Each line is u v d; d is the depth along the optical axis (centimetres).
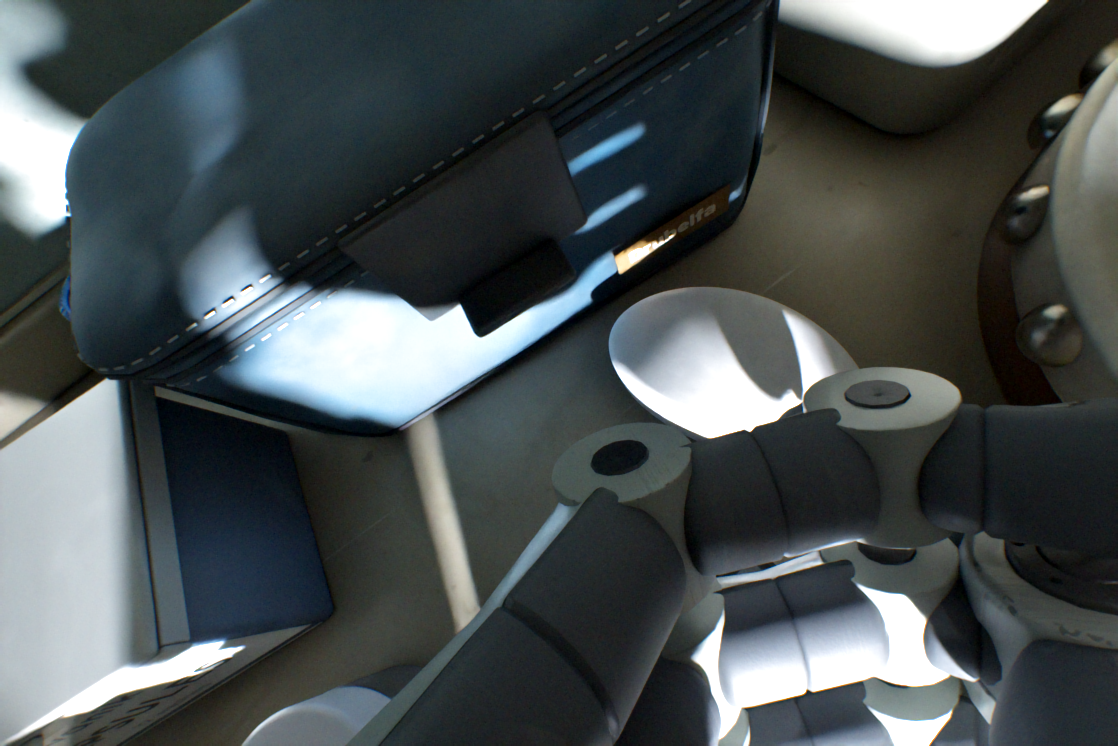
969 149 20.1
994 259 17.2
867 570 8.4
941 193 19.8
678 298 18.1
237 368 14.4
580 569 5.9
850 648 8.0
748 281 20.8
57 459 17.0
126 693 15.9
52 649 14.4
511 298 14.8
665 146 15.4
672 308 18.0
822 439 7.2
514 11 12.5
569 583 5.8
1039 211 14.4
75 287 13.7
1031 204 14.6
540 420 21.2
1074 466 5.9
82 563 15.2
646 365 17.6
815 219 20.9
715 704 7.9
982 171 19.6
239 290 12.2
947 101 18.6
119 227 13.9
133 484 15.8
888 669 8.6
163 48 22.2
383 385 18.9
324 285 13.2
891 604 8.0
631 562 6.2
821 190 21.2
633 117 13.6
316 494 23.1
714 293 17.5
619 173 15.3
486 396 22.3
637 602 6.0
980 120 20.3
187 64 15.8
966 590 7.7
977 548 7.8
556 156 12.7
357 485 22.6
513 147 11.8
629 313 19.0
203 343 12.7
